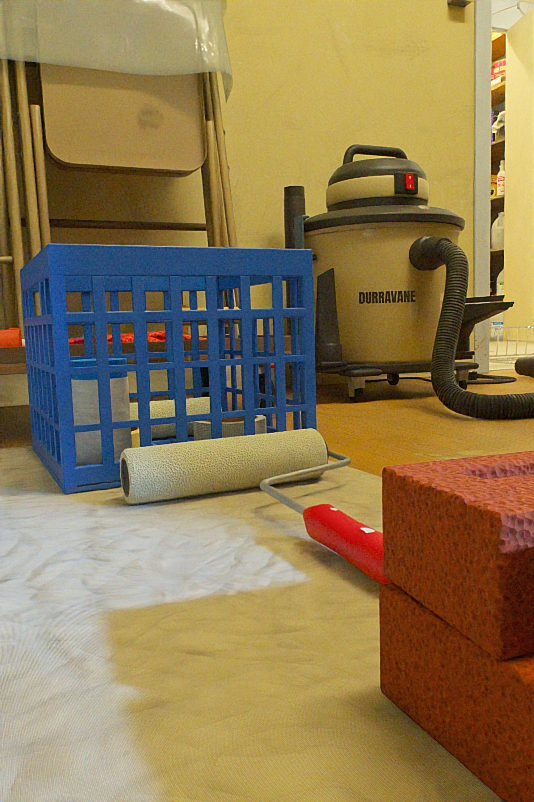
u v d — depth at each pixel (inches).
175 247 30.60
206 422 34.46
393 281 58.90
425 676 11.47
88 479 29.82
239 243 73.77
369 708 12.50
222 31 70.86
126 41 58.58
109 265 29.38
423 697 11.57
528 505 9.76
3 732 12.10
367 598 17.44
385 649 12.61
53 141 56.26
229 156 72.41
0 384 65.04
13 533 24.07
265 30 72.66
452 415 50.35
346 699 12.82
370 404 58.57
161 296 70.97
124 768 11.01
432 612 11.38
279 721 12.18
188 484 27.39
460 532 10.32
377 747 11.35
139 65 59.02
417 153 81.47
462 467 12.45
